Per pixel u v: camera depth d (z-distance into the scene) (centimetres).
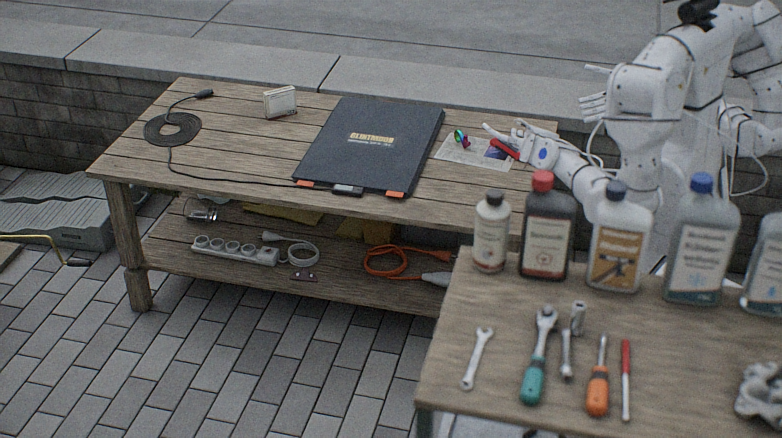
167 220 309.3
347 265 288.5
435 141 281.3
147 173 265.6
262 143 280.2
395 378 273.0
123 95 339.0
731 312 170.6
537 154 223.3
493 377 156.4
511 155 272.6
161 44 343.4
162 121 291.2
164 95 307.2
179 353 281.9
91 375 274.0
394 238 300.6
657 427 147.0
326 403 264.4
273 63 329.5
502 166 268.9
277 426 257.2
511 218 246.5
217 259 291.1
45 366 277.1
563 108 300.5
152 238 300.6
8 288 308.4
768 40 208.2
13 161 373.1
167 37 348.9
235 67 326.6
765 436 145.4
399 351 282.7
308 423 258.2
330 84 315.3
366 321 294.5
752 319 169.0
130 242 280.3
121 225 277.0
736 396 152.7
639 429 146.6
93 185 344.1
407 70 324.6
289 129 287.6
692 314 170.1
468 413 150.9
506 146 273.0
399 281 281.7
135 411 261.8
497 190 173.1
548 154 220.2
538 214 169.2
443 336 165.0
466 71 324.0
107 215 323.9
